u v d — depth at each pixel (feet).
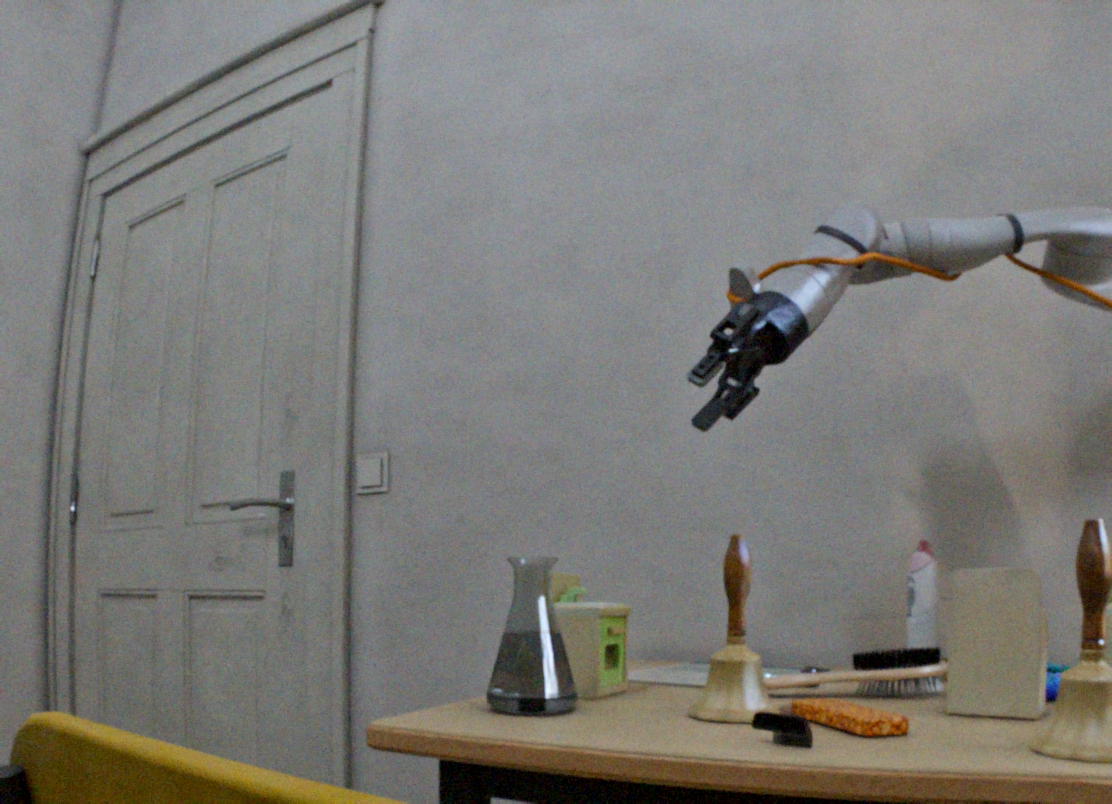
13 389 6.627
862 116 3.584
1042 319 3.181
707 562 4.045
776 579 3.864
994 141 3.251
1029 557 3.237
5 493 6.607
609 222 4.327
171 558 6.138
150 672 6.297
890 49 3.486
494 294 4.699
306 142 5.553
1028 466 3.238
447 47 4.923
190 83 6.110
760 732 1.890
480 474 4.726
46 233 6.788
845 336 3.683
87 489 6.801
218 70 5.951
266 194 5.764
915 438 3.517
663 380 4.171
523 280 4.601
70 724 0.833
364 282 5.207
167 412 6.224
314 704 5.272
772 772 1.570
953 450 3.423
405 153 5.070
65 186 6.917
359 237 5.234
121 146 6.763
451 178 4.875
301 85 5.545
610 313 4.325
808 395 3.784
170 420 6.199
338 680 5.128
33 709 6.862
